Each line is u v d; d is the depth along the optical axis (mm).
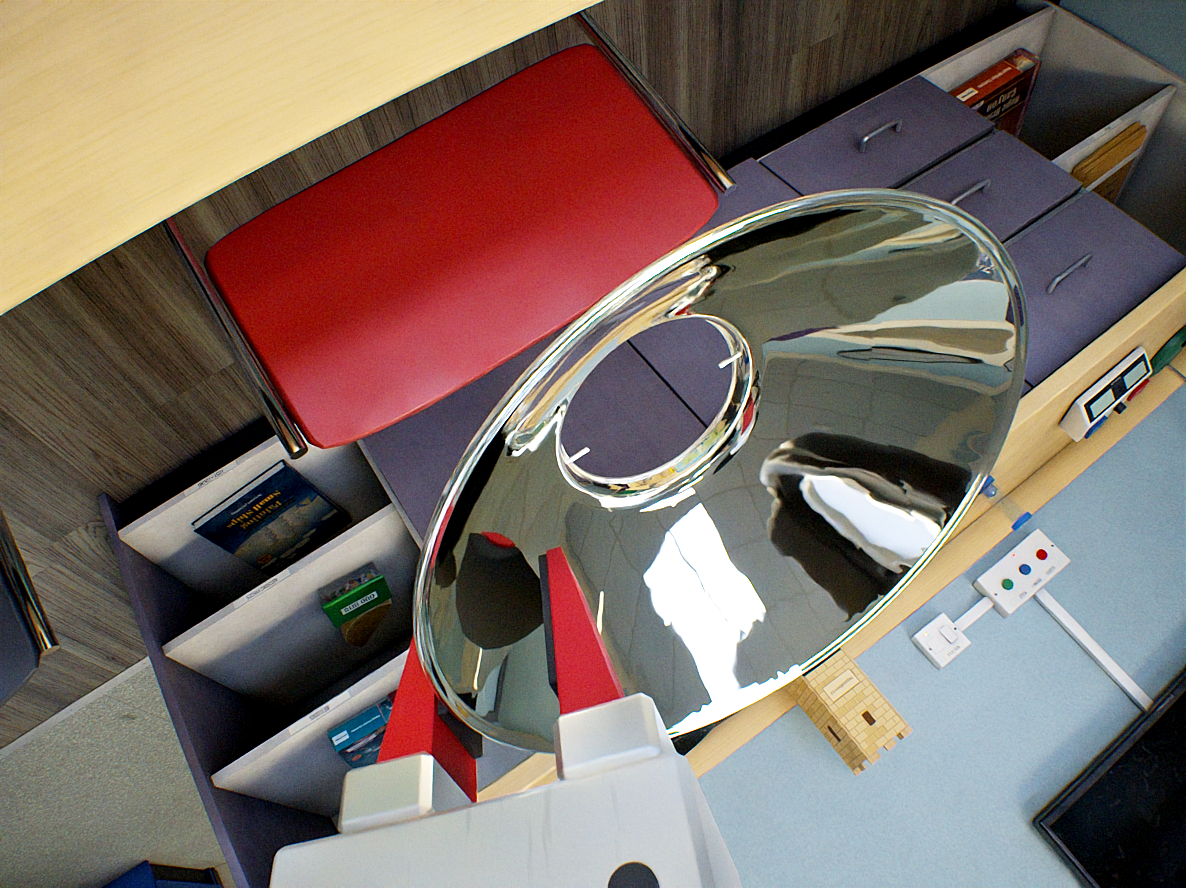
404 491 1342
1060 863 1381
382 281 571
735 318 157
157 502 1467
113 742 2035
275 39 350
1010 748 1500
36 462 1295
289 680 1578
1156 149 1866
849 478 182
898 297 145
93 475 1391
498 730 147
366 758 1308
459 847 101
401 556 1487
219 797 1150
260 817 1244
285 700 1629
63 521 1420
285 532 1613
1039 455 1630
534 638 160
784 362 169
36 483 1324
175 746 2239
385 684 1242
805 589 188
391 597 1482
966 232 119
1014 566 1650
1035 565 1645
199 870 3026
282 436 529
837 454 180
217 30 332
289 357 549
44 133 318
